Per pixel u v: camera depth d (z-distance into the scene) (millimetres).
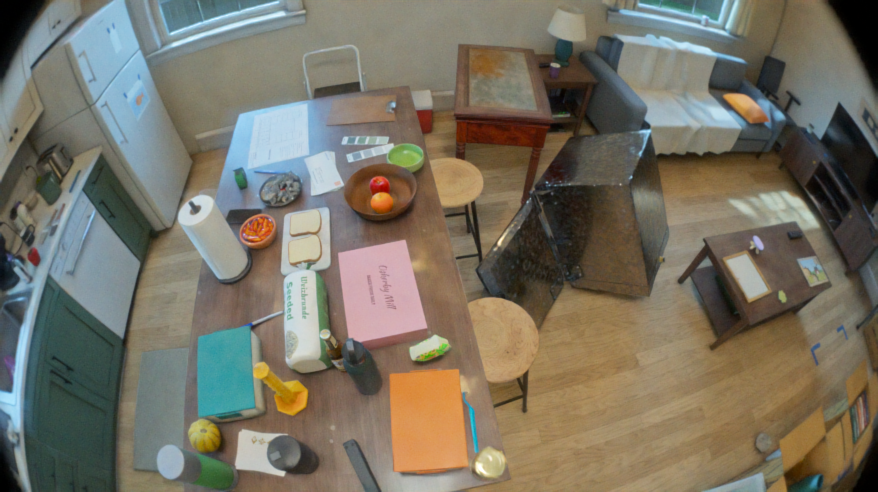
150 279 2299
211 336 1003
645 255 1788
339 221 1360
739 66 2736
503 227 2525
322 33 2495
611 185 1598
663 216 2018
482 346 1367
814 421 1083
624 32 2815
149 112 2205
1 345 1037
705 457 1643
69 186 1575
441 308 1165
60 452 1090
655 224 1894
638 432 1763
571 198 1792
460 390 932
